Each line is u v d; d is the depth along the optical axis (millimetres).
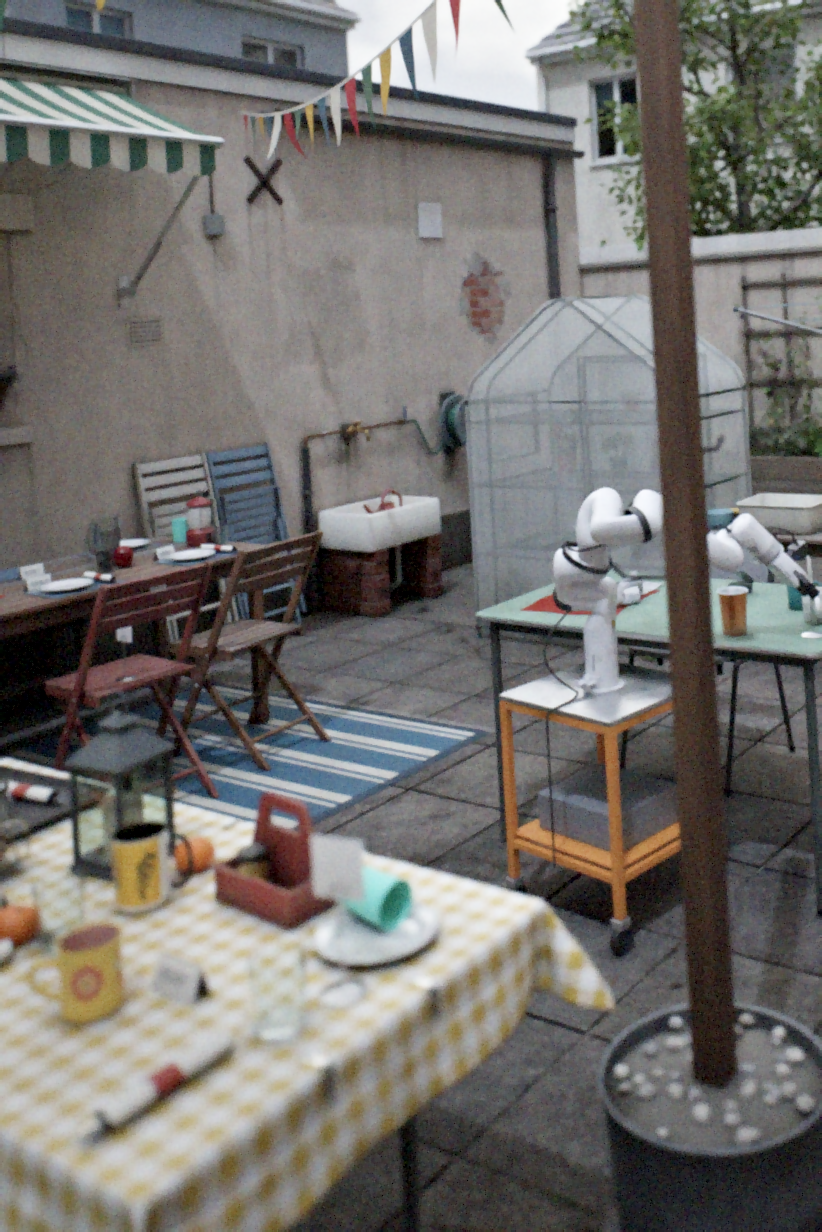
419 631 6640
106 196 6188
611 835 3223
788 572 3385
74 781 2188
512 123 9055
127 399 6225
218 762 4794
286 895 1926
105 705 5626
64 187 5995
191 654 4842
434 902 1995
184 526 5521
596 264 9627
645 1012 2947
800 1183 2013
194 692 4808
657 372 2175
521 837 3507
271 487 6853
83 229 6069
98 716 5470
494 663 3949
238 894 2003
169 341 6457
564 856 3357
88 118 5419
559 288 9343
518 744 4820
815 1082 2157
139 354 6299
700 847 2144
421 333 8121
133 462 6235
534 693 3491
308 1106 1540
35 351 5821
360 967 1808
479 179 8726
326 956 1808
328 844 1747
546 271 9352
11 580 4857
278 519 6831
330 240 7473
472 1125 2571
